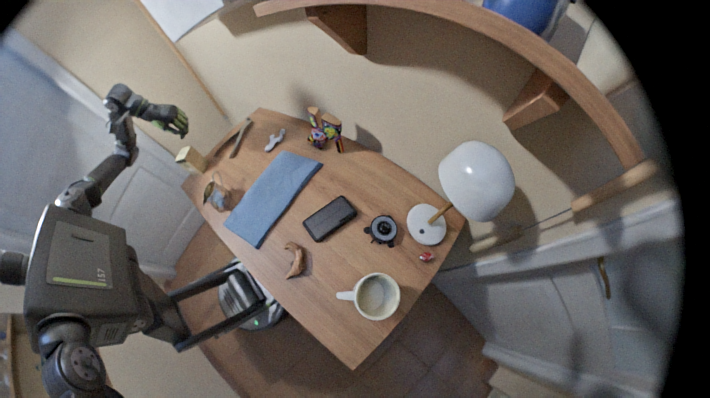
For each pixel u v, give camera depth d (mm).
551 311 216
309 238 412
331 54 211
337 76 265
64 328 87
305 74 304
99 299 172
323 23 96
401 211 376
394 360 987
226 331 748
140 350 734
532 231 173
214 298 1344
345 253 389
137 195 804
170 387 716
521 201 167
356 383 1011
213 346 1277
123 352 612
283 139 490
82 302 136
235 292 910
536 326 308
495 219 258
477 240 357
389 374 974
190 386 841
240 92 533
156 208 998
